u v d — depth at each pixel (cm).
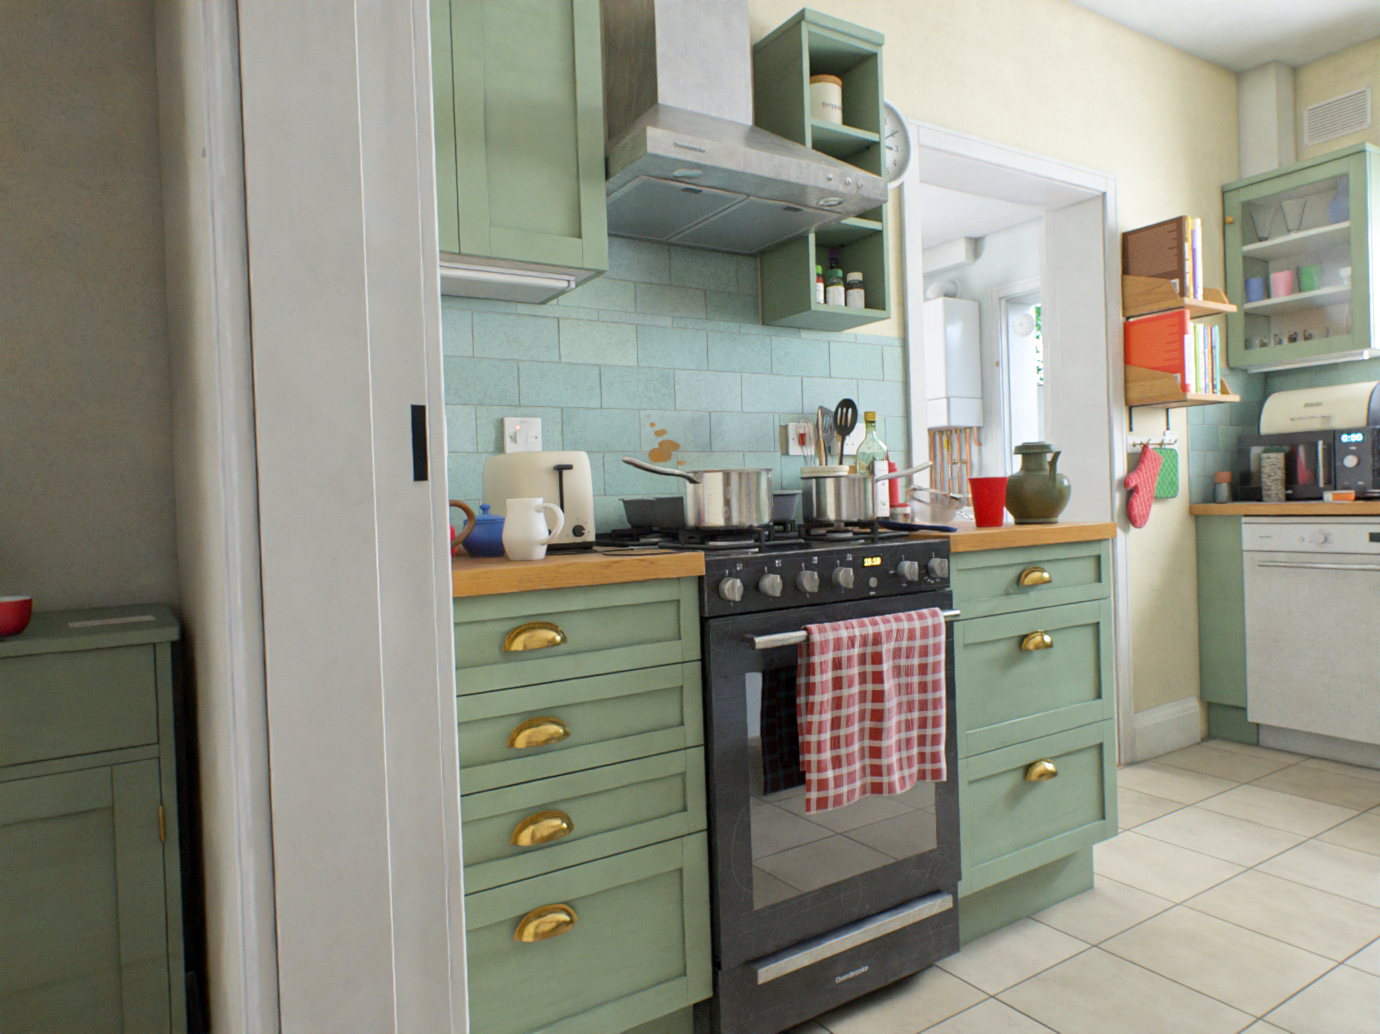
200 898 140.6
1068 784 206.2
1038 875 209.9
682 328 220.3
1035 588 200.4
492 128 162.4
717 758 150.1
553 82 168.9
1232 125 362.9
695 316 222.2
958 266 507.6
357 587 64.2
